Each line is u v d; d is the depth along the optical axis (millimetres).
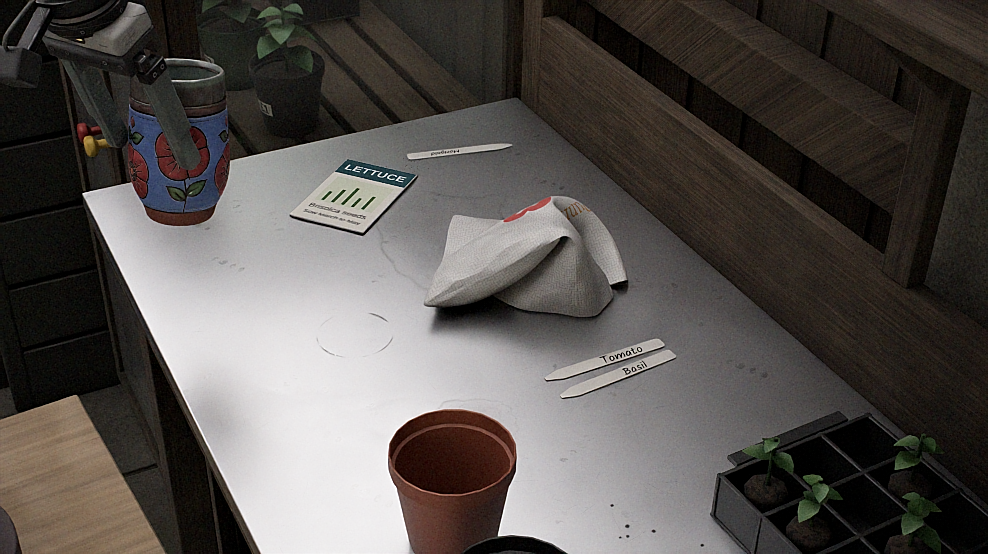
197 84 1043
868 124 1102
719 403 1086
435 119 1495
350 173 1382
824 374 1120
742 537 947
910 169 977
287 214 1320
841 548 898
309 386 1095
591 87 1381
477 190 1365
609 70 1338
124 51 943
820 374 1120
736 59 1246
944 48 726
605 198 1356
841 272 1082
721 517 965
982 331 973
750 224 1182
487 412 1071
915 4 767
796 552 892
